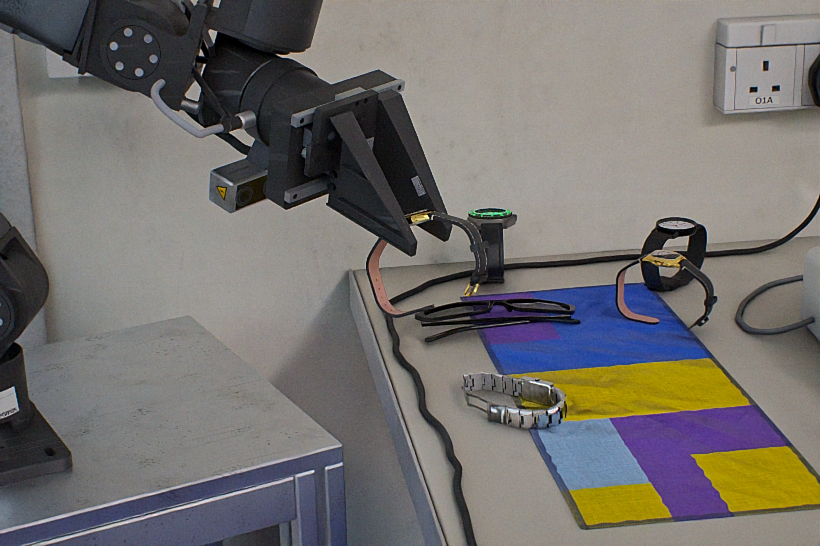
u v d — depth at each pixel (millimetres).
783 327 1233
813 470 1017
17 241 1122
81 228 1395
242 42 1032
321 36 1370
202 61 1064
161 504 1061
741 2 1418
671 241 1487
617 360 1208
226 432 1146
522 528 956
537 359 1215
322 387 1483
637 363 1201
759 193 1484
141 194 1393
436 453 1061
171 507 1071
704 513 965
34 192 1377
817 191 1493
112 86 1356
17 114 1338
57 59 1306
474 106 1412
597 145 1443
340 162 990
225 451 1114
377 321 1308
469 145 1424
